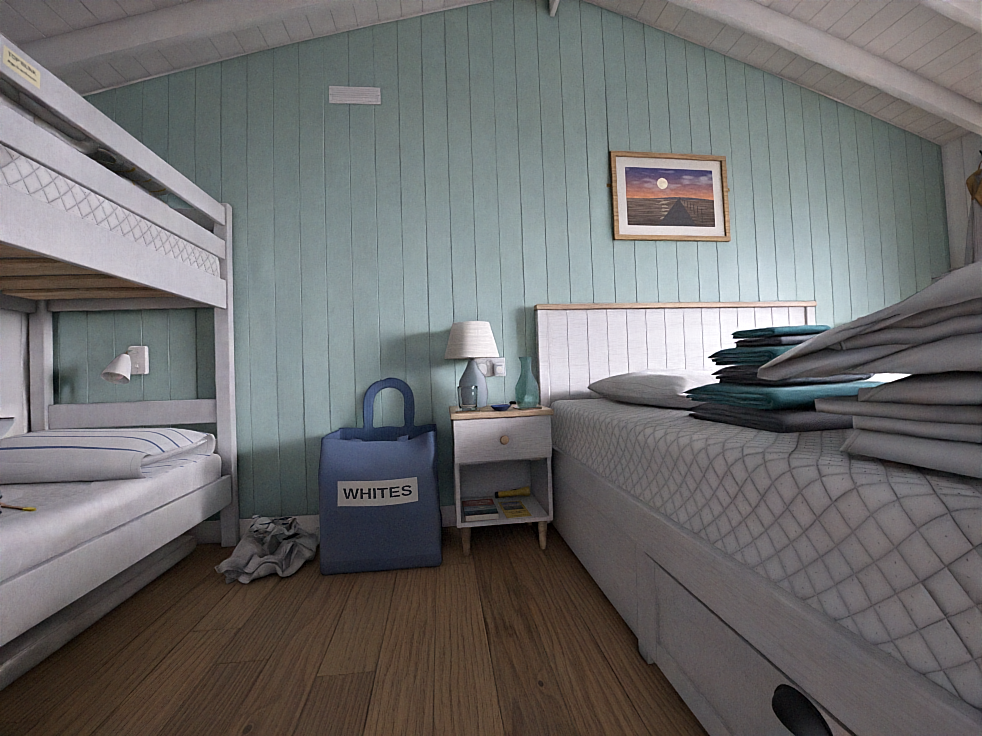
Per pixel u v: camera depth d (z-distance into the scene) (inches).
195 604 52.05
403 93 78.33
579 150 82.48
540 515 65.89
